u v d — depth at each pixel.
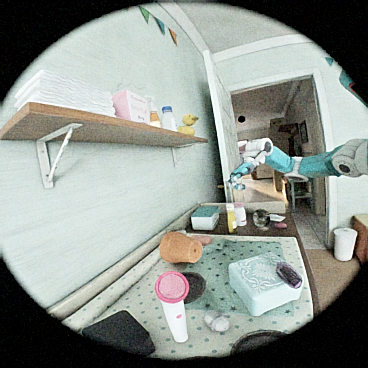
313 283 0.382
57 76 0.265
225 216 1.017
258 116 5.280
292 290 0.309
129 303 0.386
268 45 1.586
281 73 1.613
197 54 1.540
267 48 1.610
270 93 3.266
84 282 0.412
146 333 0.250
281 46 1.554
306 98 2.412
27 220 0.320
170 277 0.251
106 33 0.541
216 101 1.092
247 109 4.337
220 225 0.888
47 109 0.226
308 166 0.498
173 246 0.511
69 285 0.375
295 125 3.441
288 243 0.567
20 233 0.303
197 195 1.167
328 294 1.087
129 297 0.408
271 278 0.328
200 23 1.280
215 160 1.670
